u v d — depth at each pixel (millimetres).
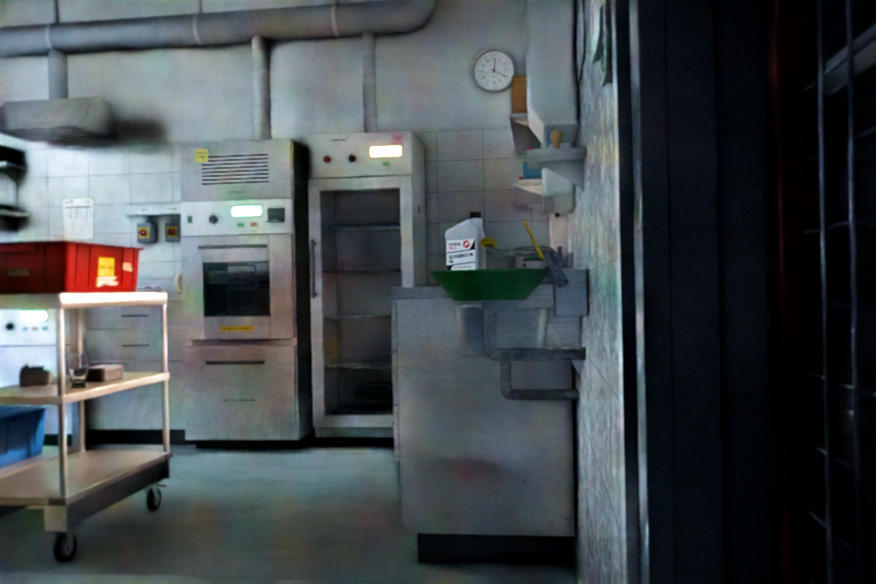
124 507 3542
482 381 2699
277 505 3522
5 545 3029
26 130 5227
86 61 5614
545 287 2670
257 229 4723
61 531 2838
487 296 1863
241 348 4736
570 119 2080
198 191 4778
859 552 485
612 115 1205
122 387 3136
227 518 3333
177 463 4453
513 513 2689
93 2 5604
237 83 5474
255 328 4718
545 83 2087
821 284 585
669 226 637
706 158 631
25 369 3043
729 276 641
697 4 631
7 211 5441
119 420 5001
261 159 4727
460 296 1895
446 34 5287
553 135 1973
